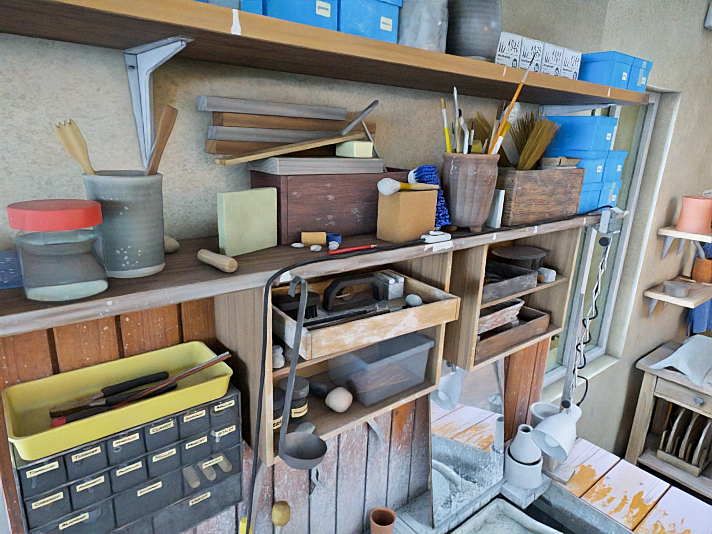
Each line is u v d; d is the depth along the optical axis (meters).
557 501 1.584
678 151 2.198
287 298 0.832
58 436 0.610
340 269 0.719
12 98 0.627
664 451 2.590
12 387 0.691
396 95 1.041
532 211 1.081
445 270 0.973
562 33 1.381
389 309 0.900
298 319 0.671
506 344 1.231
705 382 2.307
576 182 1.178
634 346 2.503
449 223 0.915
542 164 1.121
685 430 2.657
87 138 0.691
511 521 1.495
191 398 0.719
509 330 1.228
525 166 1.036
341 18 0.669
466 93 1.125
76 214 0.484
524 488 1.540
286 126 0.820
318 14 0.644
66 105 0.666
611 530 1.453
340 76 0.883
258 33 0.549
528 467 1.528
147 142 0.730
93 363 0.763
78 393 0.745
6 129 0.631
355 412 0.931
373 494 1.335
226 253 0.691
